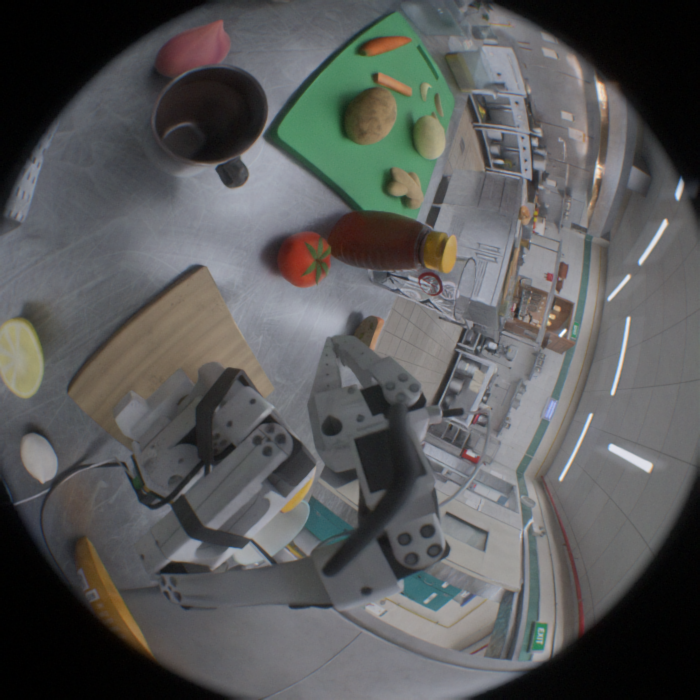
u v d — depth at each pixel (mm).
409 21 174
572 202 3156
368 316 403
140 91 68
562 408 3838
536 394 4206
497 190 1797
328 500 1959
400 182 317
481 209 1870
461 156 2400
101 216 108
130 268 146
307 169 237
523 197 1794
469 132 2392
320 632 276
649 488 643
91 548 108
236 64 112
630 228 2026
